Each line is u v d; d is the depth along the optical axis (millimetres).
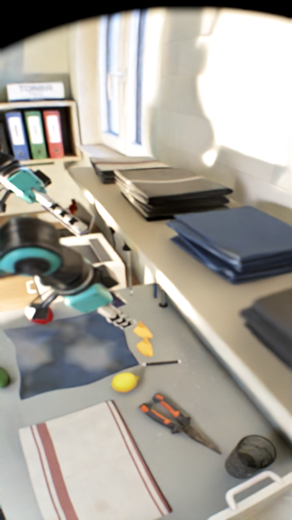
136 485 587
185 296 333
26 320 992
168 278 361
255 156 536
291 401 228
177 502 567
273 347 263
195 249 382
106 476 598
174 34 605
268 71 437
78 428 687
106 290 434
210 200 530
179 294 337
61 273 353
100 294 408
